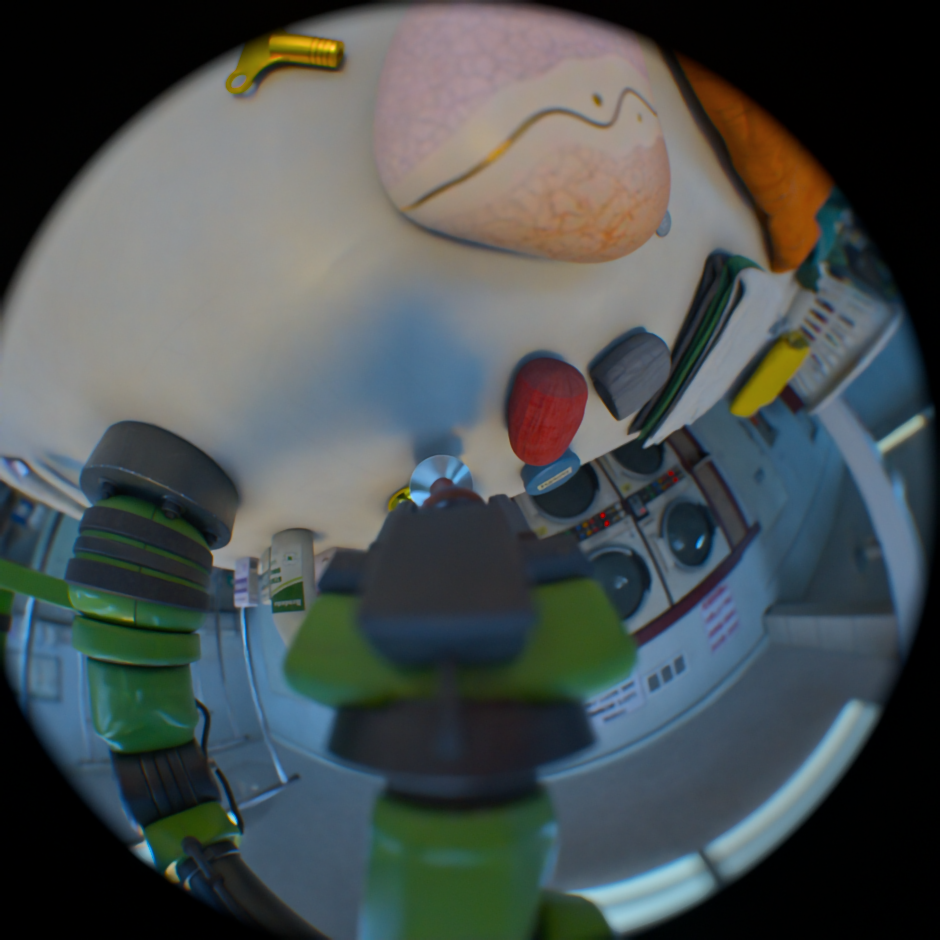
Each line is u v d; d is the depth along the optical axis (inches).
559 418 5.52
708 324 3.52
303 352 3.66
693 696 18.46
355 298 3.14
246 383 3.48
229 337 2.42
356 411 5.69
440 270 3.12
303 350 3.62
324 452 6.53
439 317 4.10
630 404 5.64
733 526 33.44
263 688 59.55
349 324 3.58
